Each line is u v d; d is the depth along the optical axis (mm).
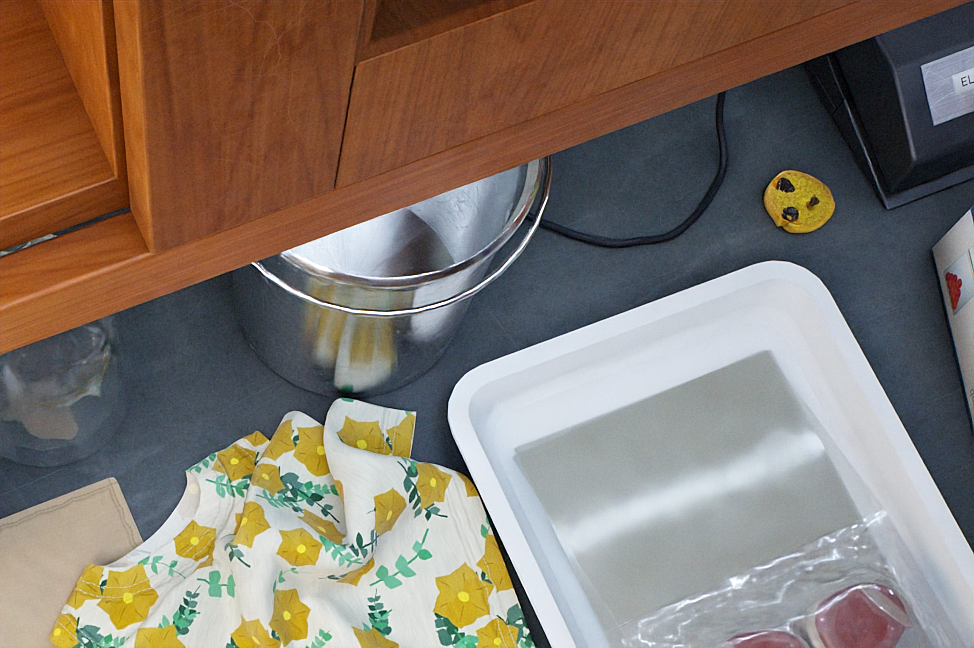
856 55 980
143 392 976
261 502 900
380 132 424
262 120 393
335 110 403
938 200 1015
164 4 332
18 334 457
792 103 1033
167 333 987
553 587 937
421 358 937
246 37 356
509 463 961
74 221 442
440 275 792
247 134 397
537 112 449
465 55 402
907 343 987
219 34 350
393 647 925
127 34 349
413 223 1004
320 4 355
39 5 443
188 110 375
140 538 950
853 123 1008
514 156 475
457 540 947
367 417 962
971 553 921
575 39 417
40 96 435
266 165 416
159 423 971
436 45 392
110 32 365
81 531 951
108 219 446
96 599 927
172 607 909
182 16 339
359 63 386
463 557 944
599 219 1010
